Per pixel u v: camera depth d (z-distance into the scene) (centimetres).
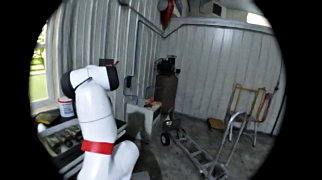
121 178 36.1
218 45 294.7
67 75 36.2
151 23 255.7
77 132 75.6
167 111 295.5
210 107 332.1
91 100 31.6
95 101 32.1
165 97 284.4
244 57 276.0
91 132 31.2
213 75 313.5
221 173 148.3
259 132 288.0
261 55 258.7
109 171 31.3
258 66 266.3
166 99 285.8
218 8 469.5
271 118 271.2
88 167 29.5
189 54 327.1
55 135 71.1
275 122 263.4
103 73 40.5
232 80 297.4
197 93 339.0
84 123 31.1
